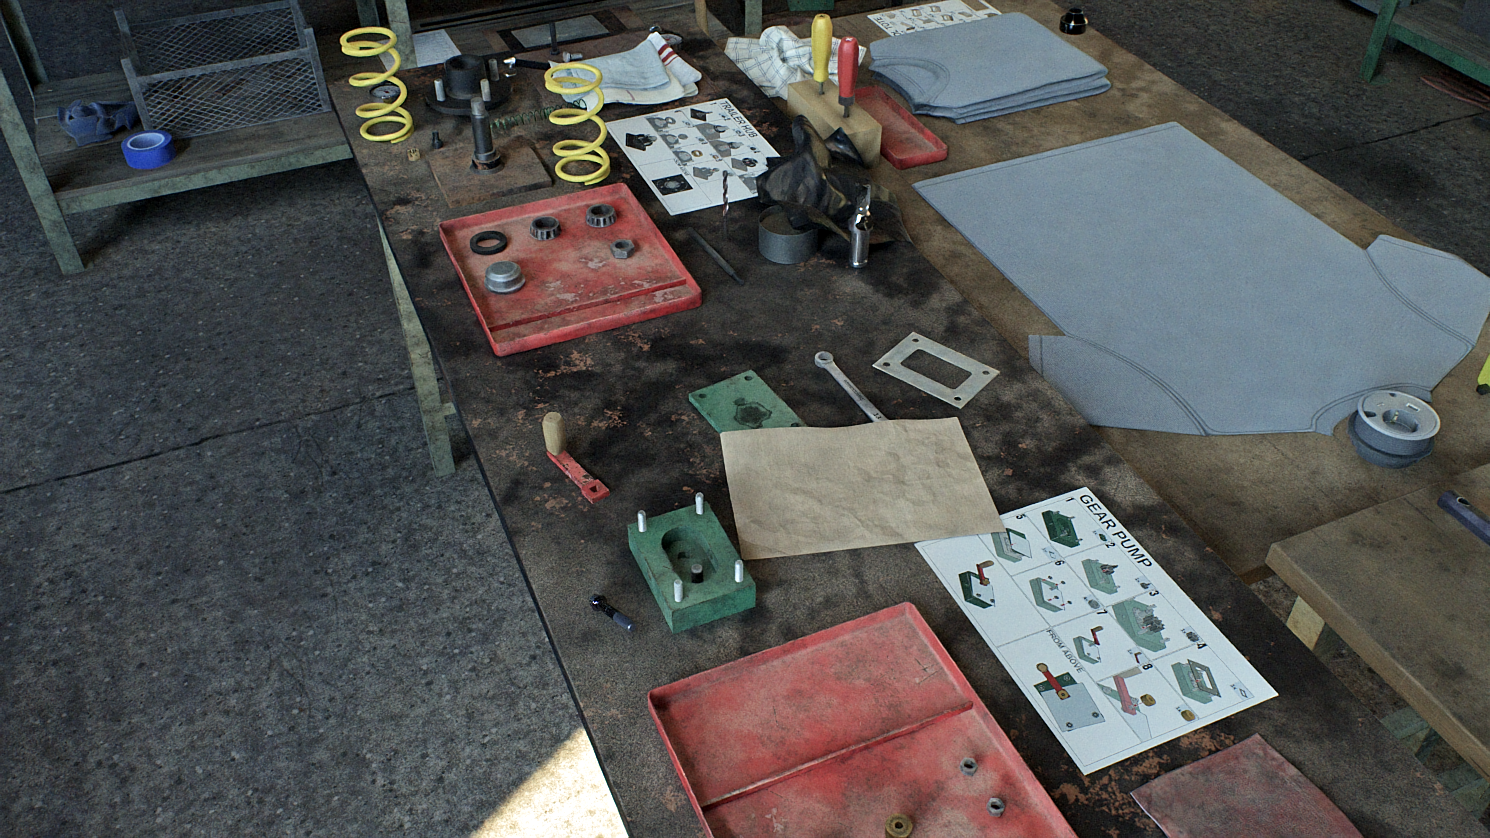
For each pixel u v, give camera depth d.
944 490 1.350
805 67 2.174
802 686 1.155
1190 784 1.072
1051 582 1.251
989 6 2.437
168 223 3.359
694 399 1.453
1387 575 1.256
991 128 2.067
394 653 2.262
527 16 3.829
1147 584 1.248
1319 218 1.853
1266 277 1.731
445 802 2.032
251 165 3.204
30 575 2.409
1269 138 3.680
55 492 2.581
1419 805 1.061
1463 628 1.205
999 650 1.187
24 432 2.723
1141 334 1.634
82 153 3.202
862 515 1.322
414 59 3.202
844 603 1.232
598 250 1.704
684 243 1.720
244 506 2.547
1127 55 2.271
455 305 1.613
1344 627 1.225
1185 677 1.162
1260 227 1.827
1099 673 1.166
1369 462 1.455
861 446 1.401
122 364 2.901
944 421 1.434
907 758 1.096
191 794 2.046
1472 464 1.451
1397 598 1.233
